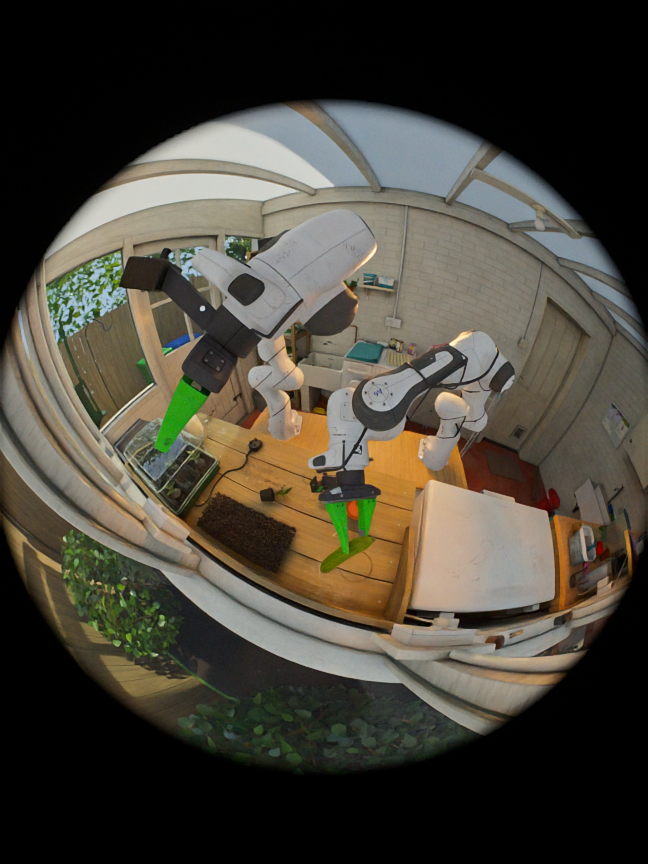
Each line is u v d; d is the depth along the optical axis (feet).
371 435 1.313
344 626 0.954
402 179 1.357
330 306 0.765
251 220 3.183
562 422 3.862
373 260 3.966
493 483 5.227
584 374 2.245
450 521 1.822
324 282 0.504
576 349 2.268
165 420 0.498
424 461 3.021
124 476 1.631
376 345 5.304
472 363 1.052
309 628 0.938
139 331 2.315
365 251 0.453
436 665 0.342
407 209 2.373
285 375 2.470
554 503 3.635
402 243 3.285
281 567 1.490
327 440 3.349
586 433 2.603
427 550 1.616
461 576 1.353
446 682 0.211
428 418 6.958
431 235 2.762
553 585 0.775
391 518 1.864
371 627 1.059
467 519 1.814
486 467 5.742
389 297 4.635
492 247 2.100
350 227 0.368
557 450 4.362
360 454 1.267
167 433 0.542
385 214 2.738
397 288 4.348
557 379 3.526
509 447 6.467
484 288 3.146
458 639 0.490
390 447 3.277
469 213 1.618
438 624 0.677
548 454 4.959
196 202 1.401
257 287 0.379
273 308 0.468
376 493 1.342
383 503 2.005
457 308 3.988
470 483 5.292
